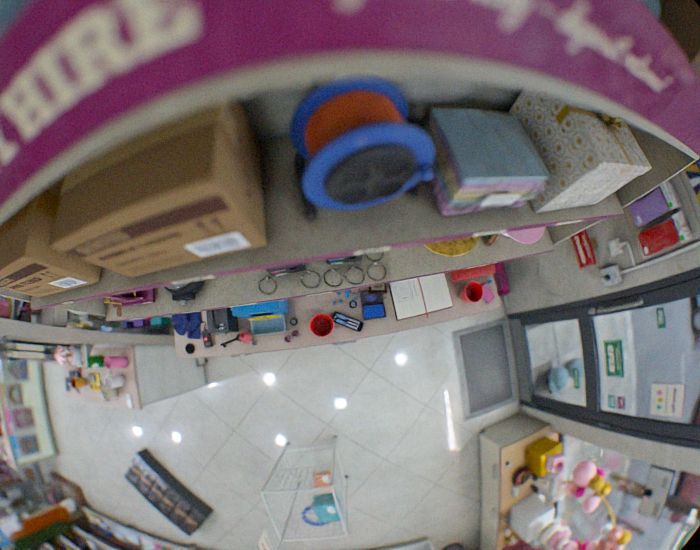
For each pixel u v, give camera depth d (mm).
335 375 1997
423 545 1410
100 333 920
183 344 1197
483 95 405
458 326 2083
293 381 1984
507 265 2017
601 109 138
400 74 132
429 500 1652
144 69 87
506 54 109
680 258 469
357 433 1863
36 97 57
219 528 1533
